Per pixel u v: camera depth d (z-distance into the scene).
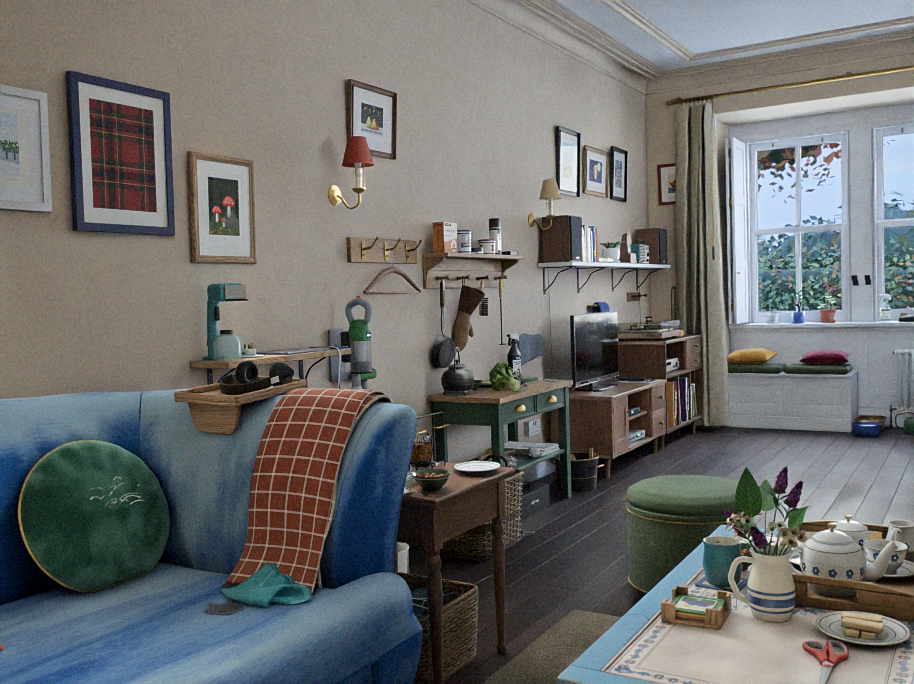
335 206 3.683
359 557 2.148
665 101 6.941
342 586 2.100
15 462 2.175
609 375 5.720
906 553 2.054
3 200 2.416
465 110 4.603
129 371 2.797
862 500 4.478
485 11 4.791
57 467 2.175
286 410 2.308
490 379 4.356
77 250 2.639
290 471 2.210
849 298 6.886
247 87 3.248
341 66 3.721
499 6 4.911
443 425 4.106
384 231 3.982
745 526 1.726
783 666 1.537
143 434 2.444
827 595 1.848
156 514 2.323
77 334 2.638
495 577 2.711
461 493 2.445
